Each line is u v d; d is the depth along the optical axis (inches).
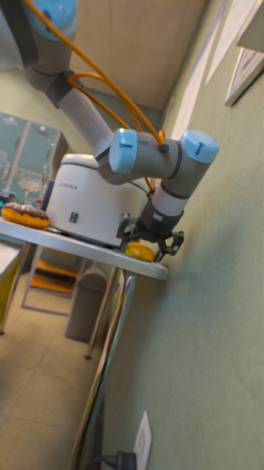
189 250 21.07
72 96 16.17
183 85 69.33
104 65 109.18
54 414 39.30
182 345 16.64
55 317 79.83
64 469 32.44
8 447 33.18
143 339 27.56
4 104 128.57
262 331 9.50
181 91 69.84
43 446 34.06
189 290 18.36
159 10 78.64
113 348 22.78
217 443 10.24
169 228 18.67
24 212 20.74
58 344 62.90
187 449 12.26
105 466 27.46
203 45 51.55
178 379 15.58
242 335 10.66
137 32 87.32
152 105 130.11
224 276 13.84
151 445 16.58
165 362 18.77
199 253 18.60
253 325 10.15
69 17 11.56
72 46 10.83
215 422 10.62
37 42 12.02
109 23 87.58
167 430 14.84
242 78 19.29
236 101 20.56
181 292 19.93
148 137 13.97
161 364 19.49
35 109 129.69
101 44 97.49
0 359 49.05
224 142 20.62
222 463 9.86
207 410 11.42
